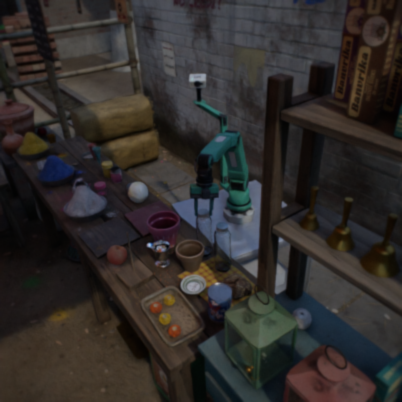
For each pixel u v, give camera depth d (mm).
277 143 844
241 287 1399
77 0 1760
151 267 1562
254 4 2544
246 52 2750
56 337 2235
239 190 2026
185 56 3396
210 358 1064
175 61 3550
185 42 3318
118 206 1966
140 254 1635
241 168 1871
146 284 1483
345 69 782
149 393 1917
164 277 1509
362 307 2287
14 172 3017
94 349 2150
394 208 2221
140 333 1383
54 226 2851
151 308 1352
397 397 917
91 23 3697
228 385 1010
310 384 799
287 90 791
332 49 2189
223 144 1535
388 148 632
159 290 1410
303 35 2313
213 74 3154
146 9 3648
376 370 1009
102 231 1764
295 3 2276
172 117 3964
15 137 2973
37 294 2533
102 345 2169
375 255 794
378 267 793
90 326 2285
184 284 1452
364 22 650
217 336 1122
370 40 652
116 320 2310
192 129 3721
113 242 1690
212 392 1166
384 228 2324
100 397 1915
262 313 915
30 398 1933
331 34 2158
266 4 2459
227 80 3036
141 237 1734
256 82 2774
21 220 3276
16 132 3163
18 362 2111
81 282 2600
